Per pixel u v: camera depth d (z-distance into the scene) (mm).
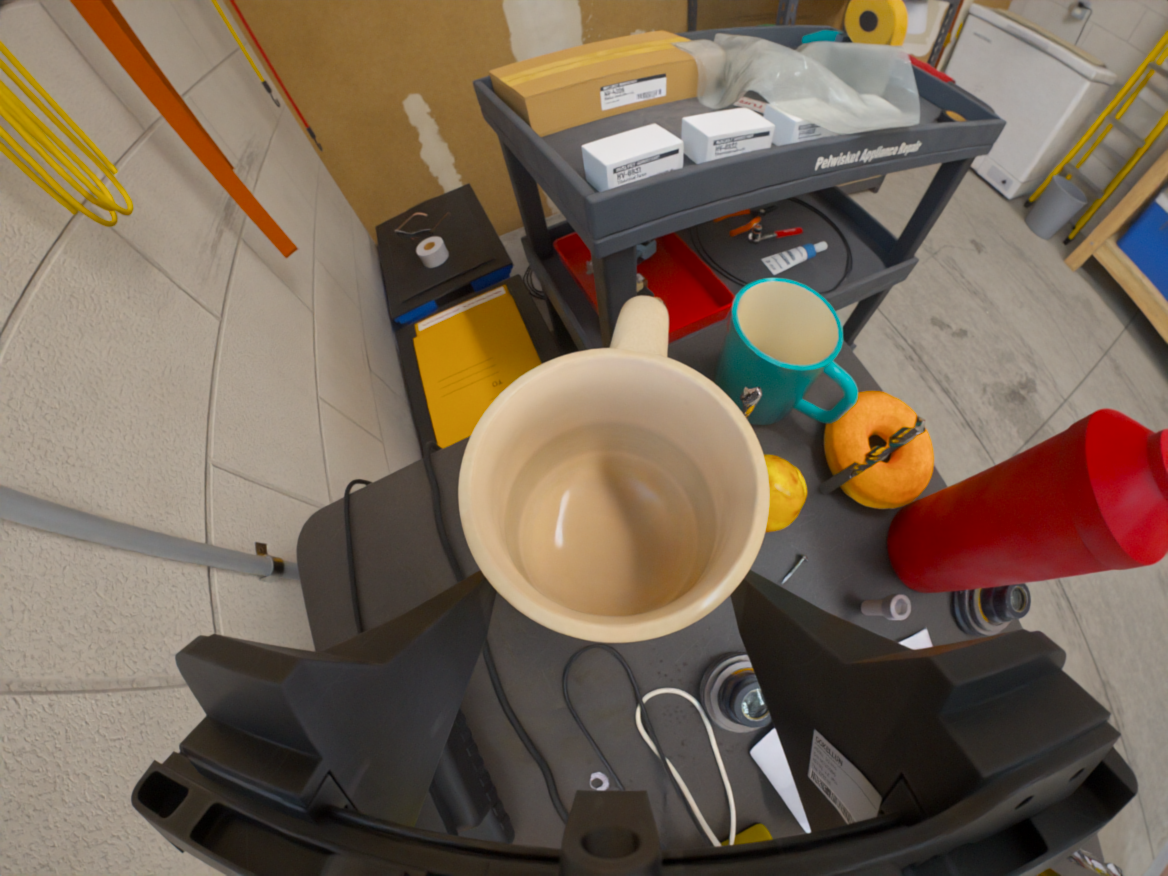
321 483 485
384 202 1198
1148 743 436
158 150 295
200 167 381
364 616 299
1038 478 132
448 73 915
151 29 264
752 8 957
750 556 93
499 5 787
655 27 971
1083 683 607
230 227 437
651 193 315
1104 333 1018
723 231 782
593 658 270
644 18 935
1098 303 1079
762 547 285
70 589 134
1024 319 1105
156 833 106
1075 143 1050
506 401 117
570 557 181
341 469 553
